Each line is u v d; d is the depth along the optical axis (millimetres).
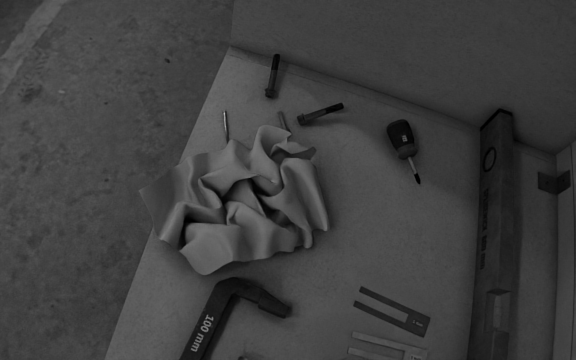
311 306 540
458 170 660
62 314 1254
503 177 596
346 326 536
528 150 703
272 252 522
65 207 1394
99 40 1689
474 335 541
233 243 488
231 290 516
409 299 563
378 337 537
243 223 523
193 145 604
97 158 1485
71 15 1721
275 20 617
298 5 583
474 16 522
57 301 1267
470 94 644
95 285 1311
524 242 628
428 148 667
